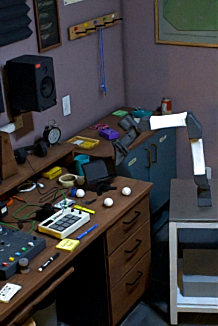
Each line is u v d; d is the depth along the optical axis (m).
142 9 3.678
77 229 2.589
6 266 2.265
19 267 2.293
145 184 2.967
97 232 2.567
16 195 2.939
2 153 2.725
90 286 2.891
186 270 3.080
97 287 2.865
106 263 2.767
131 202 2.803
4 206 2.644
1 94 2.854
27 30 2.953
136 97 3.965
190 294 3.021
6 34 2.839
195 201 2.912
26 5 2.919
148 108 3.948
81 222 2.598
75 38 3.379
